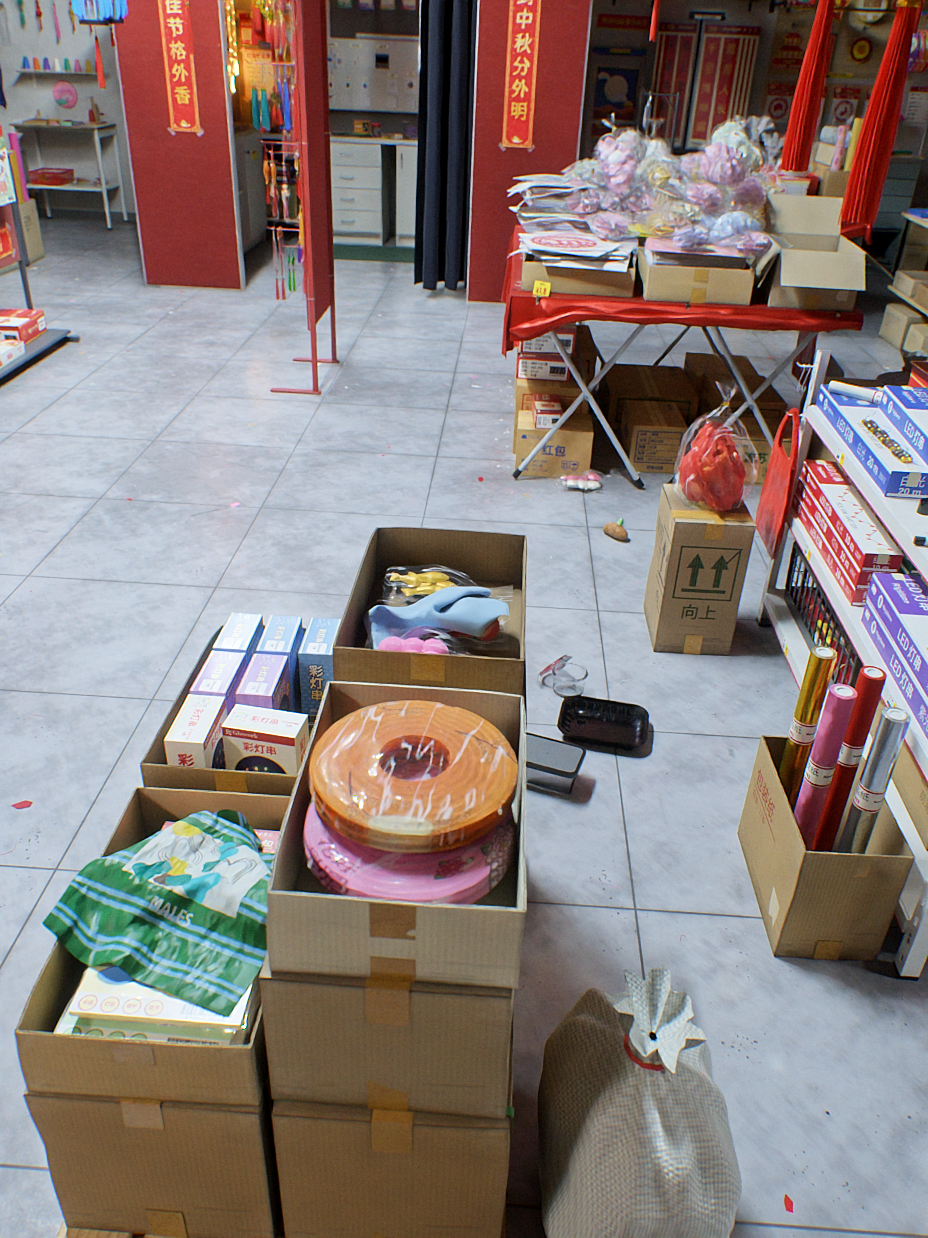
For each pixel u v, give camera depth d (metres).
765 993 1.801
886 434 2.187
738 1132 1.567
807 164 2.036
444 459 4.014
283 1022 1.070
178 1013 1.156
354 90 7.800
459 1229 1.241
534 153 5.883
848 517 2.326
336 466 3.905
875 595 2.107
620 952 1.869
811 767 1.821
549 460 3.853
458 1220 1.230
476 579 1.720
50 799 2.174
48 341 5.024
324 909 0.987
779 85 7.637
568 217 3.737
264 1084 1.158
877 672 1.803
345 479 3.795
